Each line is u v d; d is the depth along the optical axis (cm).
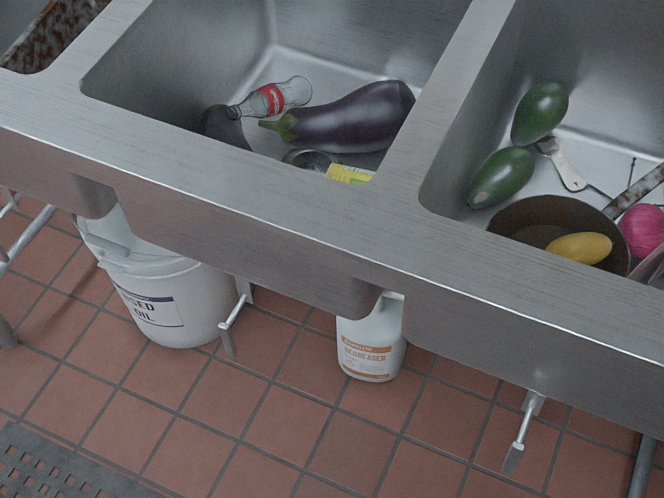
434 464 160.5
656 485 156.6
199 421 167.4
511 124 126.1
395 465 160.6
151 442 165.0
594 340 73.8
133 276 150.6
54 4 136.5
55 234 197.5
